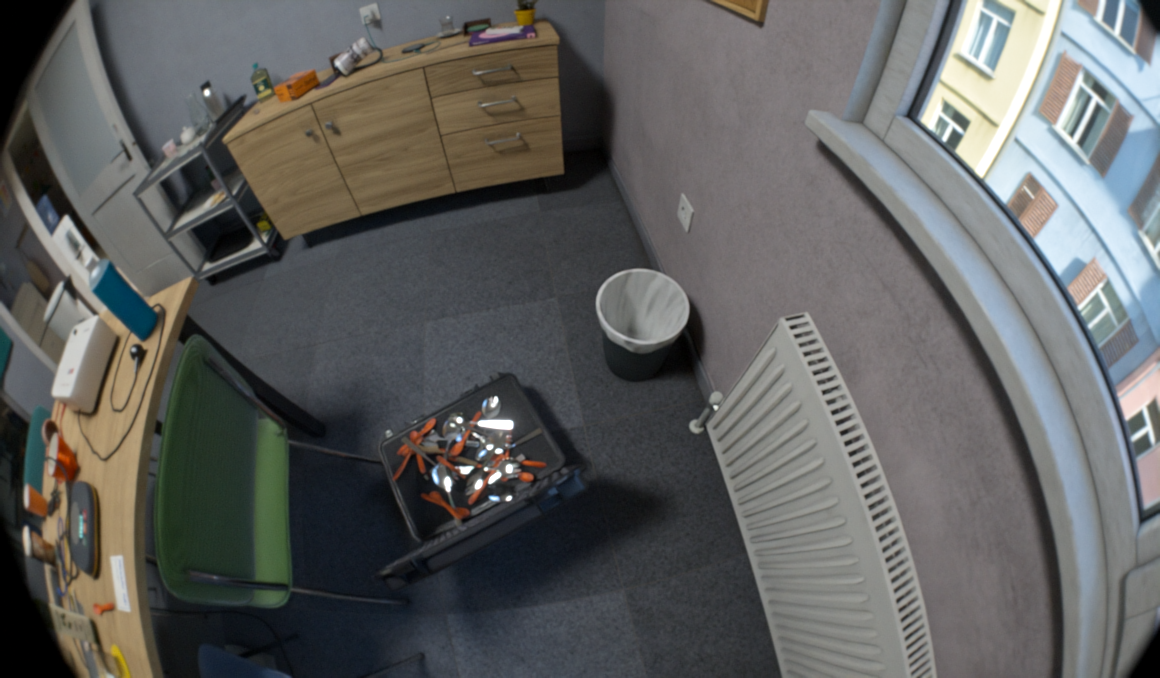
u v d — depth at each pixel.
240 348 1.260
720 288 0.982
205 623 0.594
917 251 0.373
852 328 0.527
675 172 1.107
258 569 0.468
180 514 0.258
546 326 1.349
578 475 0.665
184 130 0.998
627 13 1.113
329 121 1.085
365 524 0.946
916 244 0.336
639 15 1.020
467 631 0.805
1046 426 0.185
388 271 1.490
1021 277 0.252
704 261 1.048
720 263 0.953
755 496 0.729
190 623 0.562
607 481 1.063
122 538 0.210
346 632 0.745
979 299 0.263
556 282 1.458
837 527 0.470
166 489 0.249
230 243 1.471
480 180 1.535
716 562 0.930
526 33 1.092
